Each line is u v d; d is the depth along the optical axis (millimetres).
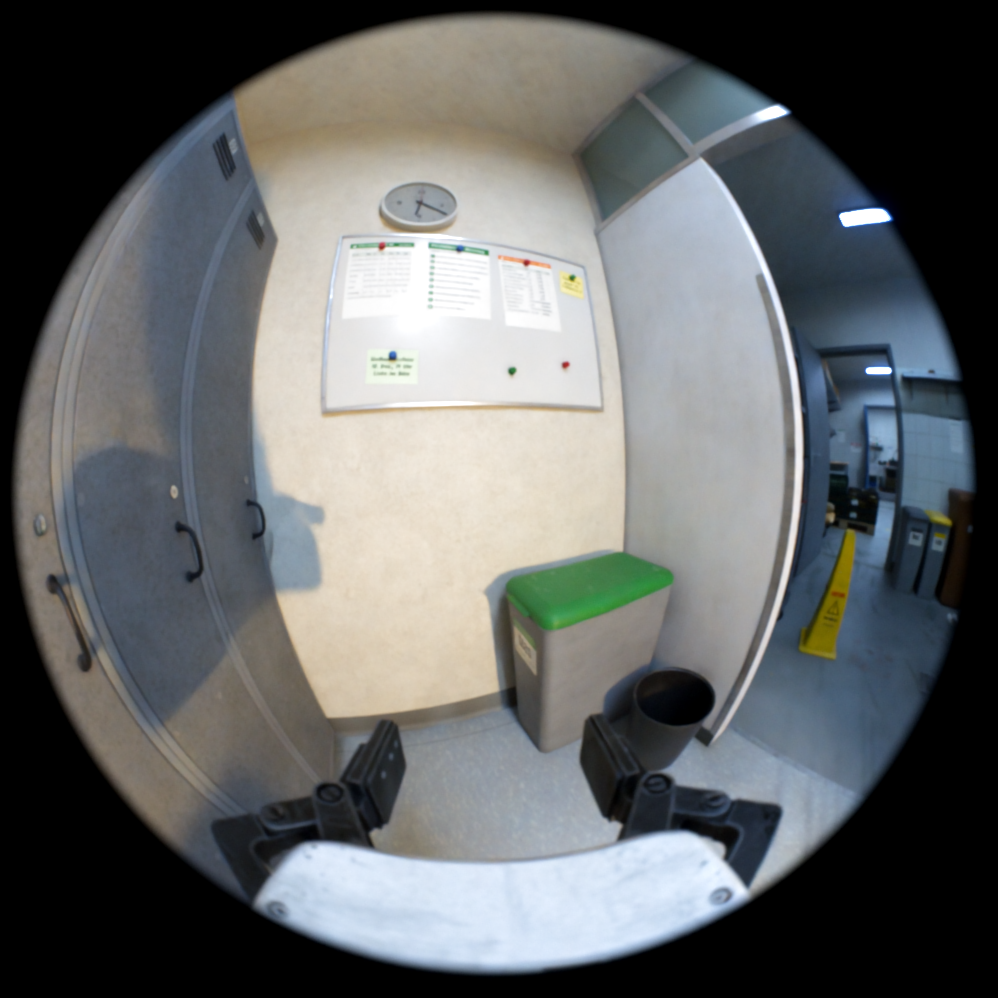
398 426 764
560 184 822
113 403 125
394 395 740
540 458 920
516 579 831
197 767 117
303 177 473
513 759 719
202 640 286
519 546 929
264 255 461
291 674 602
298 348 634
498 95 401
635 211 663
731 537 633
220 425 438
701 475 724
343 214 586
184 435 311
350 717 783
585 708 734
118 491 149
